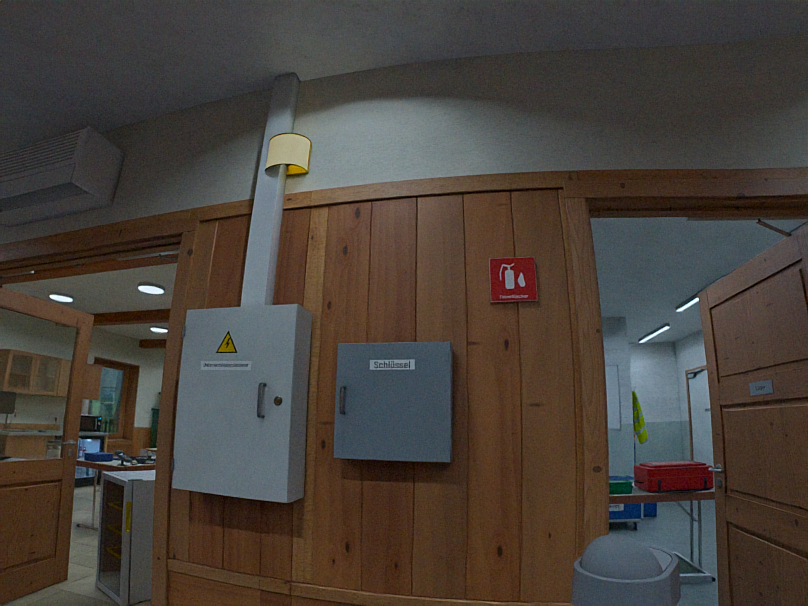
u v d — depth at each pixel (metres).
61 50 1.454
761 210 1.261
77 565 2.879
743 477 1.750
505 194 1.415
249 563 1.321
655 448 6.956
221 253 1.601
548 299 1.311
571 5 1.297
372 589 1.228
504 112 1.486
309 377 1.417
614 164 1.358
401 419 1.242
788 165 1.227
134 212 1.763
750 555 1.655
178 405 1.337
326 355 1.421
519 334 1.311
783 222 2.684
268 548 1.320
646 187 1.303
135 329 7.042
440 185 1.462
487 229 1.401
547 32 1.422
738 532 1.758
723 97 1.325
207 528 1.376
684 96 1.357
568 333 1.277
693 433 6.448
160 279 4.374
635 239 3.186
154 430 8.167
